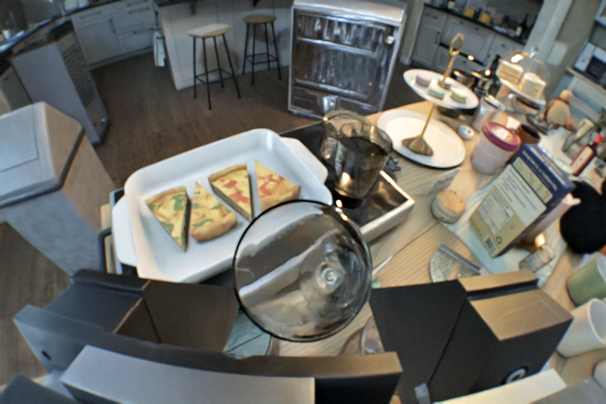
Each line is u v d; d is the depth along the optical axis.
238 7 2.143
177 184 0.420
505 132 0.560
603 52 1.345
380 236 0.459
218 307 0.103
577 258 0.429
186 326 0.072
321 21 1.505
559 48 1.939
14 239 1.103
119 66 2.994
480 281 0.053
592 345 0.234
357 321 0.353
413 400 0.069
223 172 0.404
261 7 2.256
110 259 0.384
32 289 0.935
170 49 2.076
